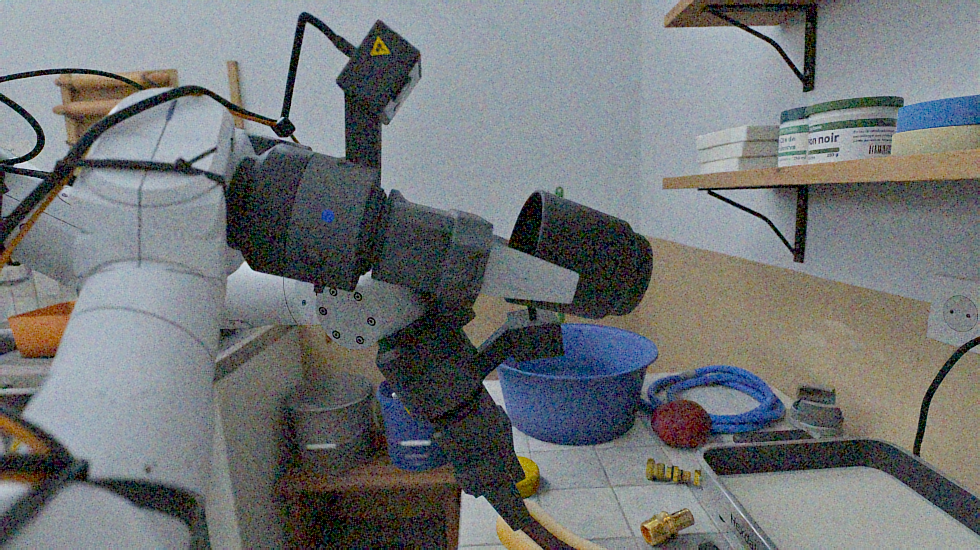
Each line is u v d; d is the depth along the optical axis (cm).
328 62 162.8
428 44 162.1
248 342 139.8
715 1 75.2
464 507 61.1
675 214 140.5
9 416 13.3
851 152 51.5
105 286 21.3
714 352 119.4
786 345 89.9
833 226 76.2
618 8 160.7
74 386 17.6
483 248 28.2
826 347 78.9
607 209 171.9
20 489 11.9
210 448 20.6
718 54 110.5
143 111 26.3
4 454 11.6
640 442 75.1
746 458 58.3
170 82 162.8
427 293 41.7
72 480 13.1
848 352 73.9
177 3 159.0
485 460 42.2
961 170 33.4
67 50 161.0
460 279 28.3
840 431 68.3
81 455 16.1
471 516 59.2
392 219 28.9
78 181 22.5
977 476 53.4
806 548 45.5
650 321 166.1
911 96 60.5
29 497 11.7
